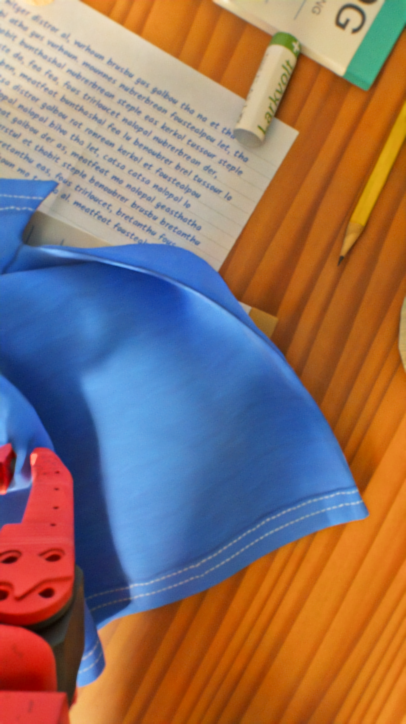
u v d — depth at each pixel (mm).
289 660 244
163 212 238
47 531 129
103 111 237
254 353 218
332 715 245
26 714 93
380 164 232
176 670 244
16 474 180
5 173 238
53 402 217
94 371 205
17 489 202
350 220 235
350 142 238
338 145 238
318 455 228
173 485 216
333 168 238
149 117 237
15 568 114
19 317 203
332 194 239
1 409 187
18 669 100
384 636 244
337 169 238
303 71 237
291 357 241
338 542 243
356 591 244
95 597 239
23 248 208
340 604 244
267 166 238
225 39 237
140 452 212
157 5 236
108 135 237
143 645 244
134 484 217
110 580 235
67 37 236
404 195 239
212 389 216
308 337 240
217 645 244
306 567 243
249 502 235
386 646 244
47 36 236
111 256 196
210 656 244
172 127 237
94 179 238
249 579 243
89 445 218
